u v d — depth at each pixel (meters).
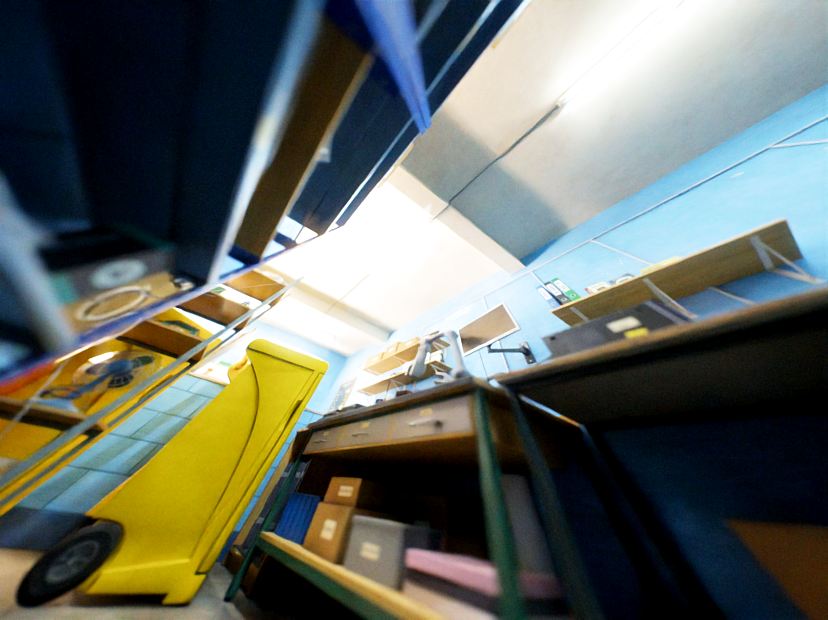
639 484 0.772
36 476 0.799
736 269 0.956
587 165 1.824
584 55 1.417
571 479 0.902
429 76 0.739
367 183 1.306
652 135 1.647
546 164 1.853
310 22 0.275
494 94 1.593
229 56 0.306
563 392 0.784
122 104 0.361
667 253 1.313
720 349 0.535
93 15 0.293
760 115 1.510
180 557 0.877
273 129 0.381
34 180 0.406
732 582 0.558
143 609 0.753
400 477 1.503
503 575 0.403
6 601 0.679
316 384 1.666
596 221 2.018
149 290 0.891
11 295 0.258
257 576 1.010
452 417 0.752
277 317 3.936
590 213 2.084
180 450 1.070
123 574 0.778
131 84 0.341
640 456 0.816
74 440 1.079
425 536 0.667
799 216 0.998
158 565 0.826
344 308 3.529
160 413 1.632
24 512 1.119
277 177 0.585
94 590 0.733
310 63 0.424
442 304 3.136
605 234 1.809
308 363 1.747
